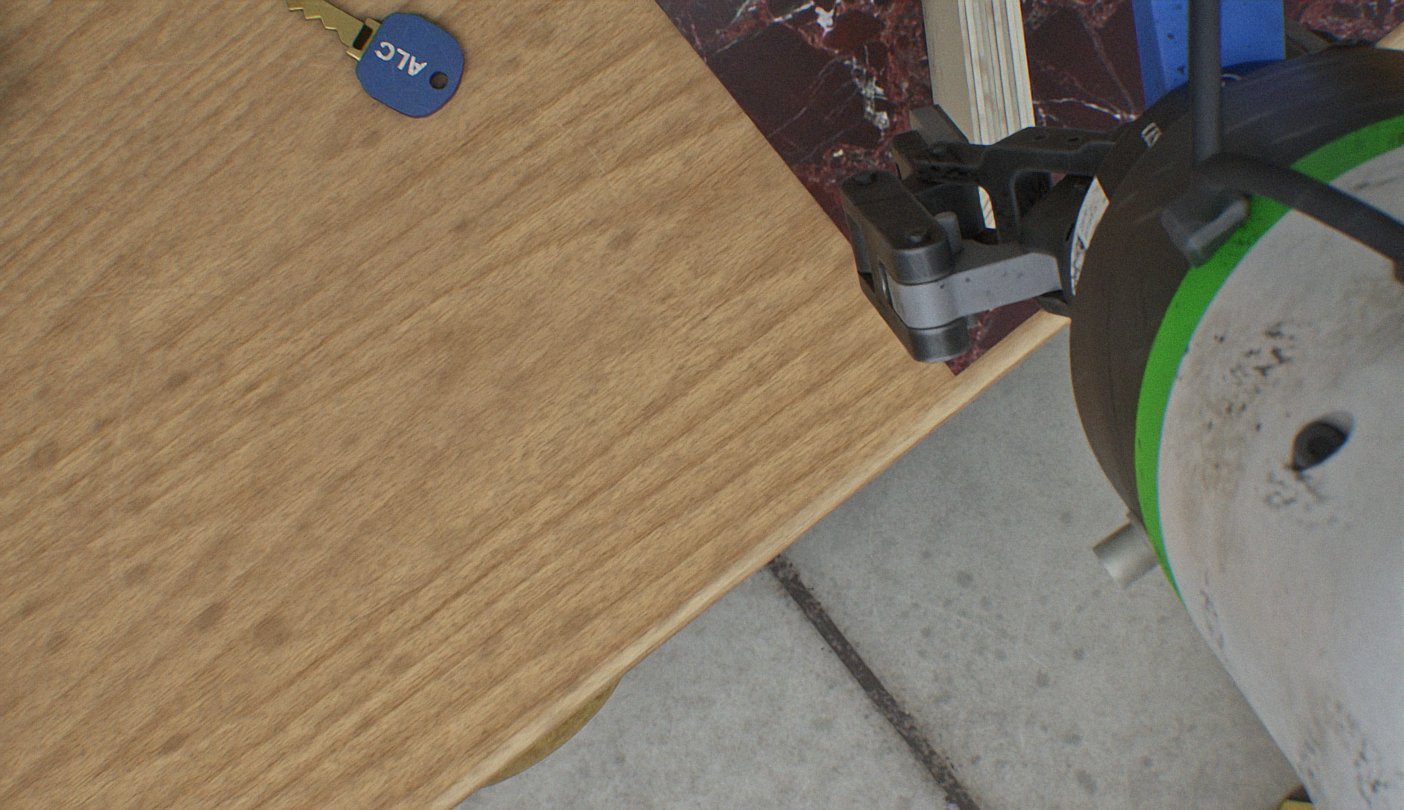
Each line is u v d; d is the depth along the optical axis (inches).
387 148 33.42
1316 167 16.88
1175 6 20.72
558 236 33.31
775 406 33.09
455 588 32.84
